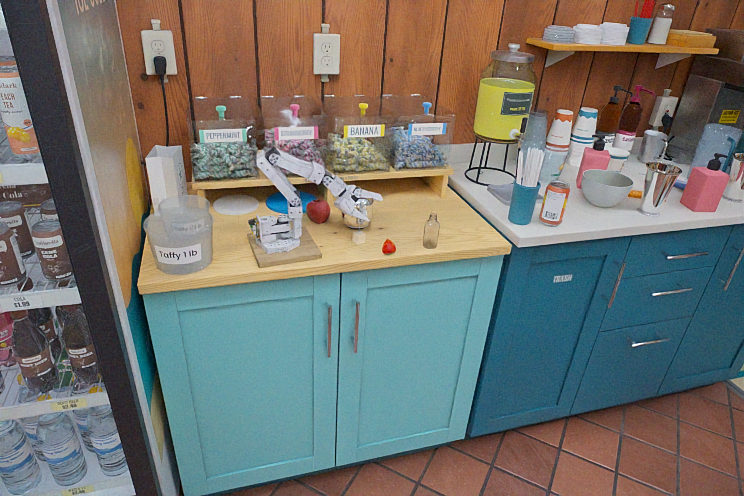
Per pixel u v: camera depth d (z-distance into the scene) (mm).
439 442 1764
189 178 1637
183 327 1245
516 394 1769
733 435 1996
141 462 1178
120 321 1041
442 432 1741
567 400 1865
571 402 1879
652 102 2022
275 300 1284
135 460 1170
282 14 1480
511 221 1451
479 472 1787
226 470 1537
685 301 1777
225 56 1491
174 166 1353
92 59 983
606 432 1975
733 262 1761
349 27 1551
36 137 788
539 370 1740
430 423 1710
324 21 1528
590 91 1913
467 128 1840
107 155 1038
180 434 1402
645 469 1833
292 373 1421
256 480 1587
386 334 1451
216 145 1478
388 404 1601
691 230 1601
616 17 1793
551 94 1871
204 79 1505
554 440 1928
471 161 1793
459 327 1523
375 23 1568
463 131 1841
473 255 1357
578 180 1710
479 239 1396
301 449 1588
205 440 1451
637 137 2075
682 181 1748
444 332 1515
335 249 1303
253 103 1580
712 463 1871
